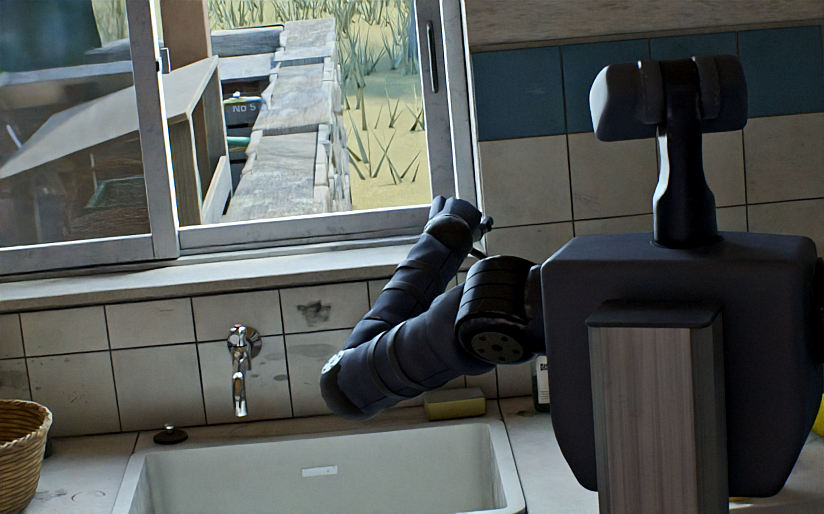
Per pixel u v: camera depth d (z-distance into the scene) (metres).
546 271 1.991
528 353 2.118
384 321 2.459
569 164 3.073
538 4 3.014
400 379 2.256
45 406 2.881
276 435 3.072
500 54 3.025
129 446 3.077
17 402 2.919
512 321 2.085
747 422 1.948
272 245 3.237
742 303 1.918
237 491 3.038
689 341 1.838
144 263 3.210
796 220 3.105
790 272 1.892
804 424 1.935
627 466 1.896
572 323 1.993
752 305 1.914
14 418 2.922
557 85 3.039
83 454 3.053
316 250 3.214
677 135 1.966
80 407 3.138
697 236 1.991
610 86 1.982
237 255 3.211
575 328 1.993
